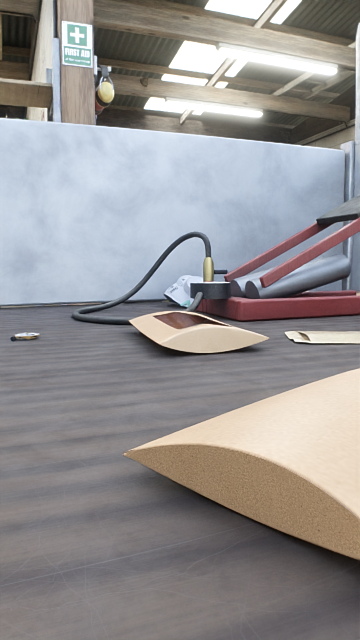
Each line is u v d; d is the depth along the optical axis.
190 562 0.122
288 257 1.074
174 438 0.163
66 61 2.134
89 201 0.903
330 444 0.141
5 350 0.436
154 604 0.106
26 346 0.458
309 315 0.672
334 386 0.210
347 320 0.645
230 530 0.137
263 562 0.122
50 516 0.145
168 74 5.384
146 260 0.956
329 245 0.675
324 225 0.803
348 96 5.881
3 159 0.840
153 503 0.154
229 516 0.145
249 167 1.015
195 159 0.969
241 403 0.264
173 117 6.456
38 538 0.133
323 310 0.680
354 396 0.188
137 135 0.921
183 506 0.151
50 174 0.872
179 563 0.122
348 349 0.427
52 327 0.598
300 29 4.713
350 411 0.169
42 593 0.110
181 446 0.152
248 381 0.314
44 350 0.435
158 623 0.101
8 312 0.798
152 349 0.436
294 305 0.661
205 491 0.151
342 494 0.116
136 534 0.135
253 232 1.035
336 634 0.096
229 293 0.671
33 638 0.096
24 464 0.184
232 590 0.111
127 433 0.219
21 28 4.479
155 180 0.944
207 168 0.981
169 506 0.152
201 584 0.113
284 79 5.805
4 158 0.841
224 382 0.312
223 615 0.103
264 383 0.308
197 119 6.581
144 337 0.509
